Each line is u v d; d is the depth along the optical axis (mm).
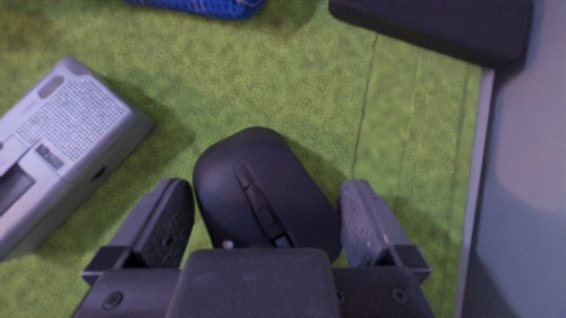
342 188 125
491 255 162
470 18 153
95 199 142
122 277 64
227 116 153
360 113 159
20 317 133
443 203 155
